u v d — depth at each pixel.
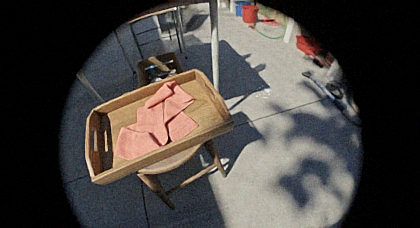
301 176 0.741
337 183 0.706
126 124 0.393
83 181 0.772
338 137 0.847
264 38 1.532
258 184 0.734
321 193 0.689
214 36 0.470
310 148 0.819
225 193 0.720
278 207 0.673
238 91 1.073
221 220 0.660
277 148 0.829
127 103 0.427
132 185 0.756
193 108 0.410
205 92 0.436
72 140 0.929
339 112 0.951
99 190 0.744
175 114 0.391
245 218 0.659
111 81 1.242
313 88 1.079
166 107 0.397
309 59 1.308
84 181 0.772
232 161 0.801
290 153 0.810
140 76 0.894
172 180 0.763
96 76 1.326
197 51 1.400
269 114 0.954
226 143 0.859
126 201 0.714
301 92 1.055
